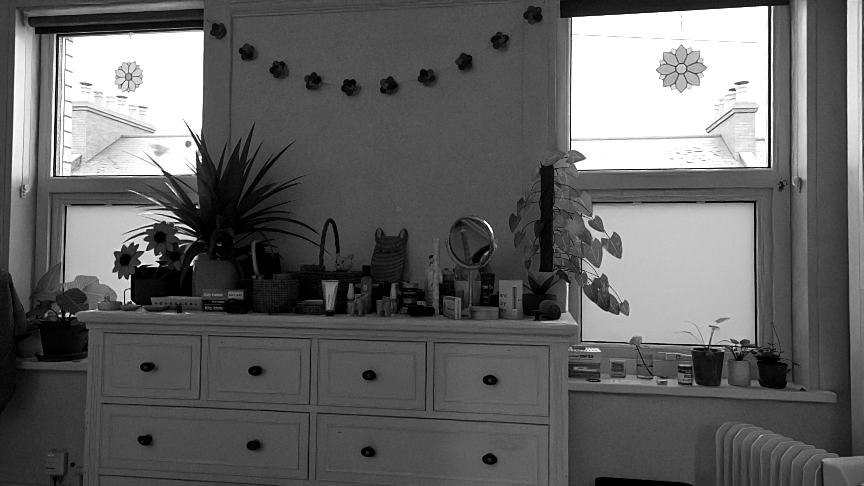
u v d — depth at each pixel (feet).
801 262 7.430
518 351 5.971
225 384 6.429
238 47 8.526
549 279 6.558
